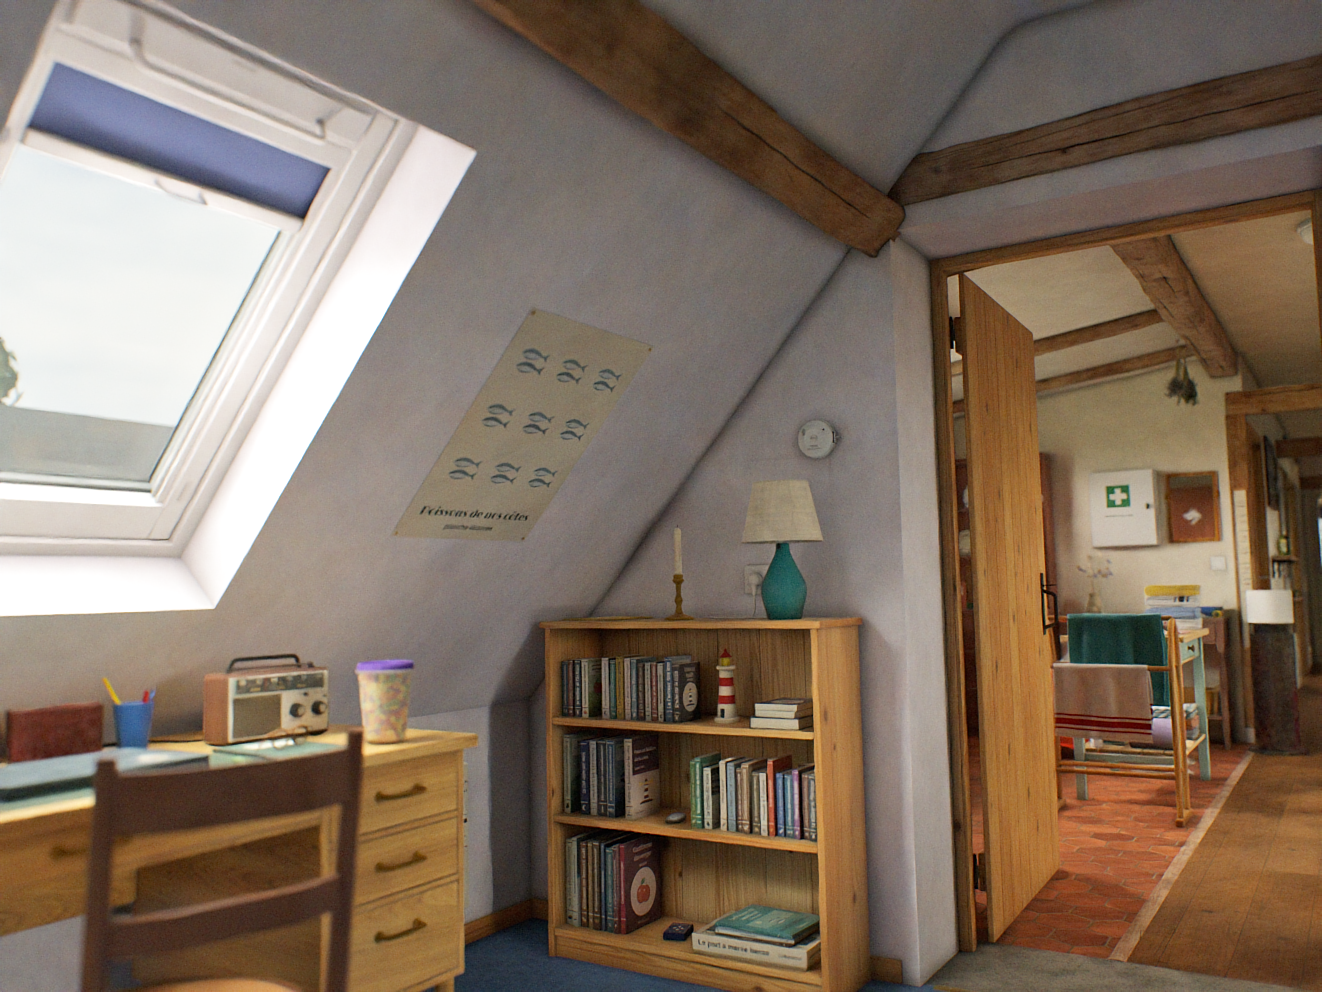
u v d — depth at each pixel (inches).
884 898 115.22
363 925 81.58
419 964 86.01
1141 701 187.18
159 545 91.02
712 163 96.15
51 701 85.33
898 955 114.04
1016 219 116.36
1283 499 402.38
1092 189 108.25
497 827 135.70
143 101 67.90
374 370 85.23
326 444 87.02
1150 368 288.48
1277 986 110.62
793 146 97.44
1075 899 142.30
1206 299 226.92
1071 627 197.67
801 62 95.25
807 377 123.73
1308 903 138.39
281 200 78.90
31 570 81.92
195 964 85.78
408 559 104.47
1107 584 294.06
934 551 125.12
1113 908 138.05
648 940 119.50
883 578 117.43
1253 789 213.31
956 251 127.14
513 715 139.56
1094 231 120.31
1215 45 103.04
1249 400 278.32
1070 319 229.94
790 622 110.37
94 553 86.99
